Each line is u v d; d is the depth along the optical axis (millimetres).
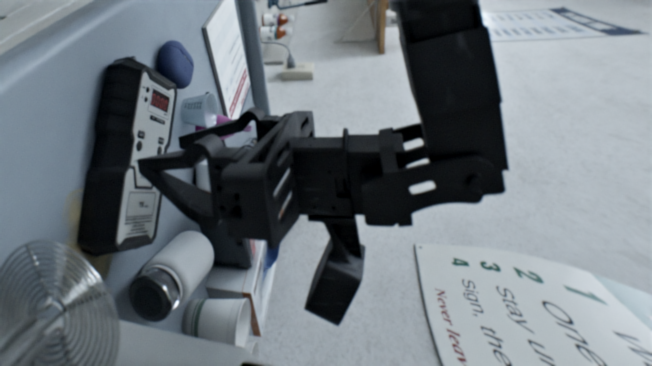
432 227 717
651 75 1056
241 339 421
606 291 601
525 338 547
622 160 808
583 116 929
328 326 586
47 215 226
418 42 181
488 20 1524
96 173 257
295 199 226
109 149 264
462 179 184
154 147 301
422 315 576
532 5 1596
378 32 1416
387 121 1042
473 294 588
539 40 1306
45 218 224
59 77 242
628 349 557
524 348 539
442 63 178
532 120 938
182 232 386
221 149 219
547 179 771
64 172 243
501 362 527
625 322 577
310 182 228
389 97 1145
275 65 1464
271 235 175
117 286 294
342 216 223
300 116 262
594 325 568
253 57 727
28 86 216
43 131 227
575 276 612
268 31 1443
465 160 180
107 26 294
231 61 598
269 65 1472
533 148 852
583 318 572
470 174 181
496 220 703
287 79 1334
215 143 216
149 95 295
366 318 586
